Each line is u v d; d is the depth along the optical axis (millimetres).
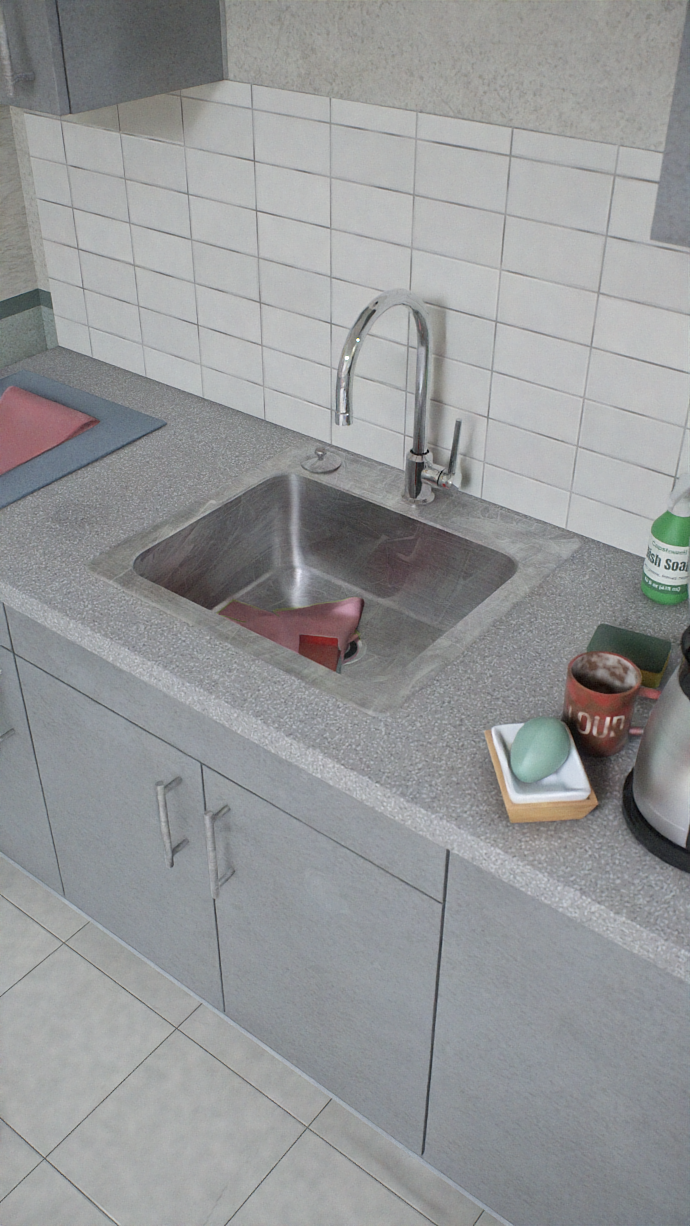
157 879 1808
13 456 1862
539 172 1459
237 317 1922
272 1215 1766
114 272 2065
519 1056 1402
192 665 1430
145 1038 2019
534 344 1583
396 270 1671
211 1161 1836
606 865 1161
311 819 1446
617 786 1255
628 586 1575
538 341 1577
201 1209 1774
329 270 1750
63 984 2111
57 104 1489
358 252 1699
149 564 1668
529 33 1393
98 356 2209
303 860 1504
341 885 1474
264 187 1754
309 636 1542
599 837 1193
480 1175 1602
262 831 1536
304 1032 1736
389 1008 1544
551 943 1259
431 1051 1535
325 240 1728
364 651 1729
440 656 1440
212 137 1772
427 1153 1670
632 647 1409
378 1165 1831
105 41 1508
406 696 1375
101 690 1633
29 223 2165
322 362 1849
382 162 1600
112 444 1910
